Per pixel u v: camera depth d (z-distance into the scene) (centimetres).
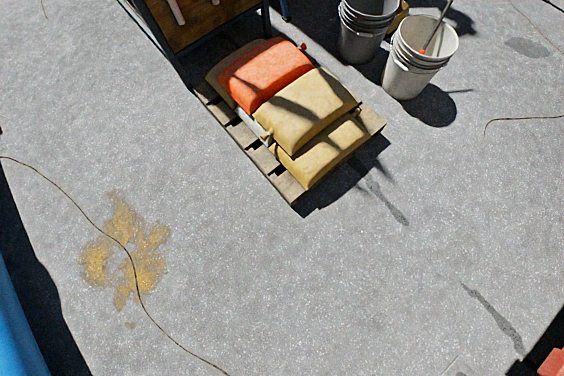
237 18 132.0
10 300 97.1
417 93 136.6
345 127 112.9
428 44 120.5
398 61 118.9
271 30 155.4
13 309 95.7
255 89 110.5
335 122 113.7
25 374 83.1
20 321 95.1
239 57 116.6
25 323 97.3
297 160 109.8
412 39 129.3
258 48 117.0
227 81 115.2
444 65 113.1
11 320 91.8
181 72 135.3
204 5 111.1
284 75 112.8
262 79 111.3
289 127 104.0
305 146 110.8
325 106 105.8
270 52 115.7
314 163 108.6
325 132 112.2
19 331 91.7
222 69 126.0
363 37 129.2
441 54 122.9
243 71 113.2
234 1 119.6
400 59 118.1
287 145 105.9
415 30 123.7
